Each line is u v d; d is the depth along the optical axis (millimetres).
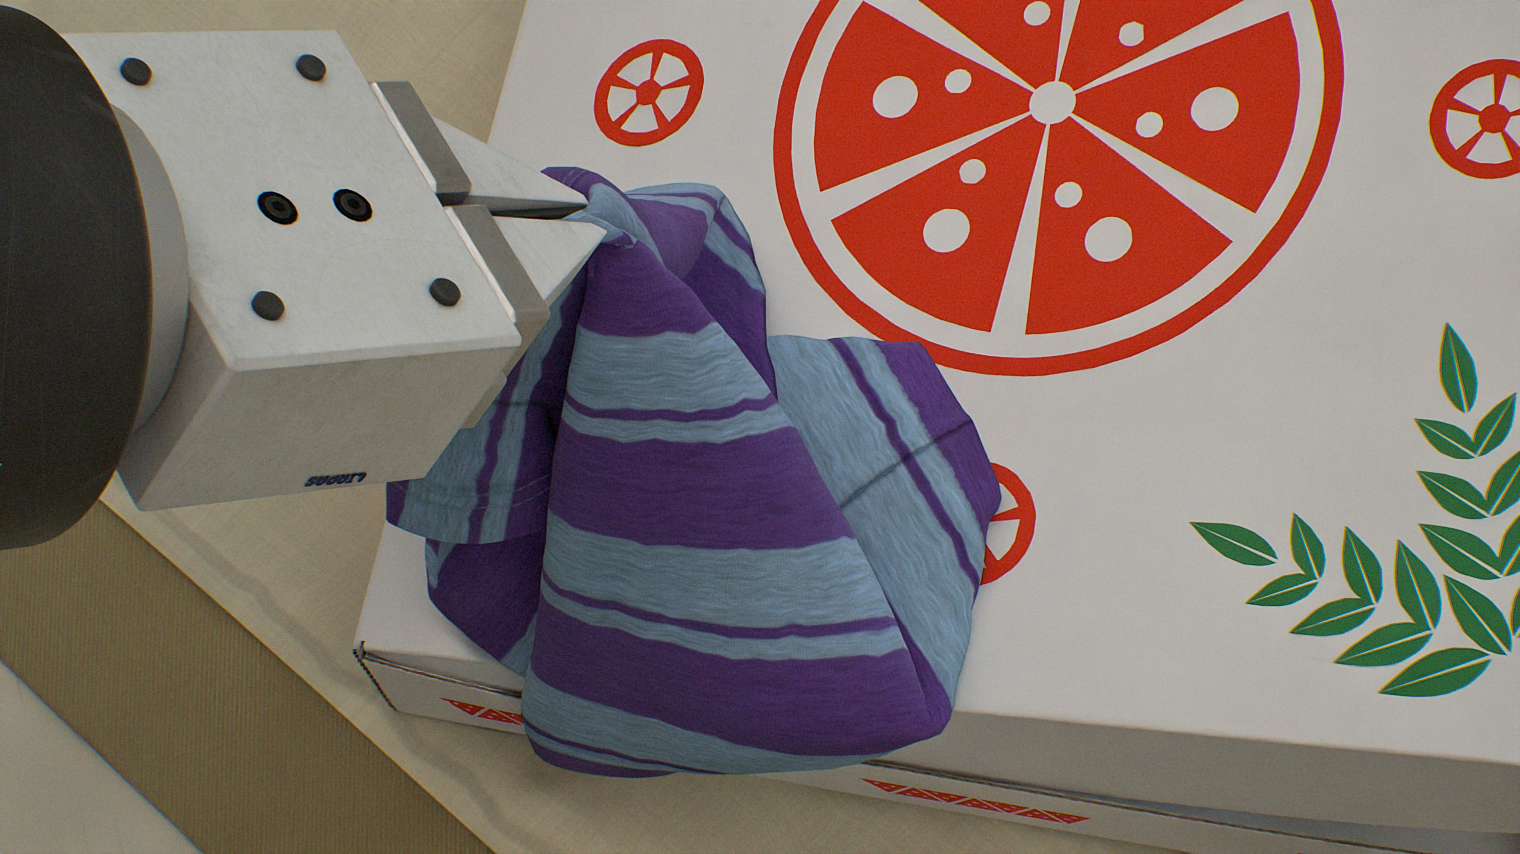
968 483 835
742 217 898
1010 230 870
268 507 961
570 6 949
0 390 592
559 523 804
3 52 610
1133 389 843
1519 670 785
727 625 809
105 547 963
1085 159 871
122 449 619
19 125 599
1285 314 837
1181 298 848
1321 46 860
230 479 663
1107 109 874
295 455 669
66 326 598
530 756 927
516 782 925
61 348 598
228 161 667
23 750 946
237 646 948
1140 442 837
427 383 673
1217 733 805
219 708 942
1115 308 852
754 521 797
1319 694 799
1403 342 824
